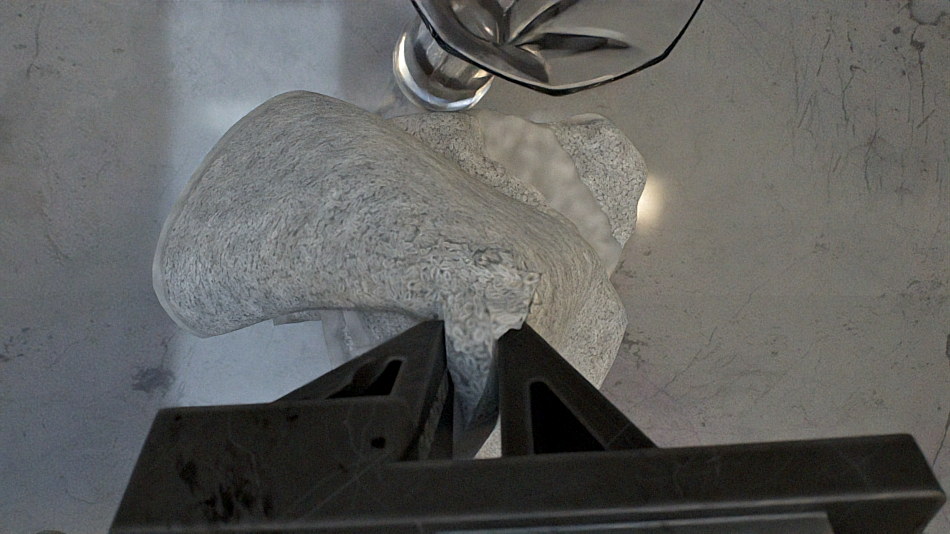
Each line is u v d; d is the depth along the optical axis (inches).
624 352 14.89
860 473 2.61
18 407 12.75
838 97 15.13
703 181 14.76
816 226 15.40
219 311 7.77
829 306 15.71
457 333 4.51
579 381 4.34
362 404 3.10
